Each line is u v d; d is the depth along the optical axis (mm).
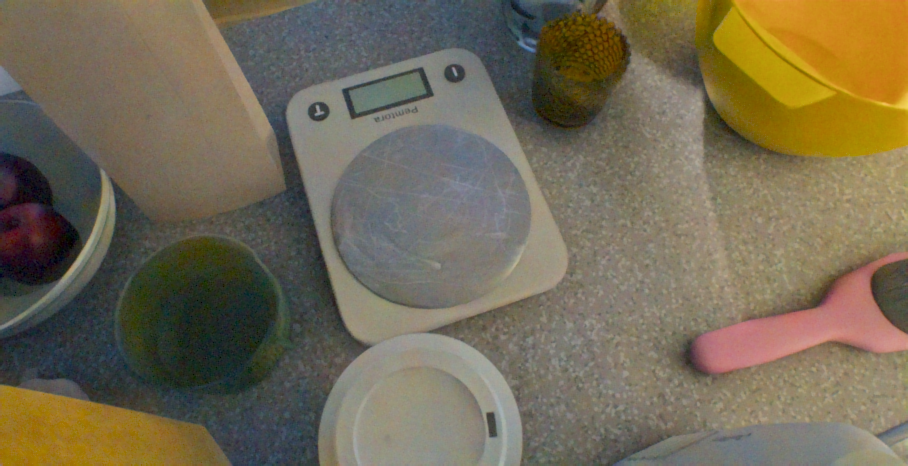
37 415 168
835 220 439
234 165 402
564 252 409
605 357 398
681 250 428
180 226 434
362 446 256
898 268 403
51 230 379
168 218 430
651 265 424
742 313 410
